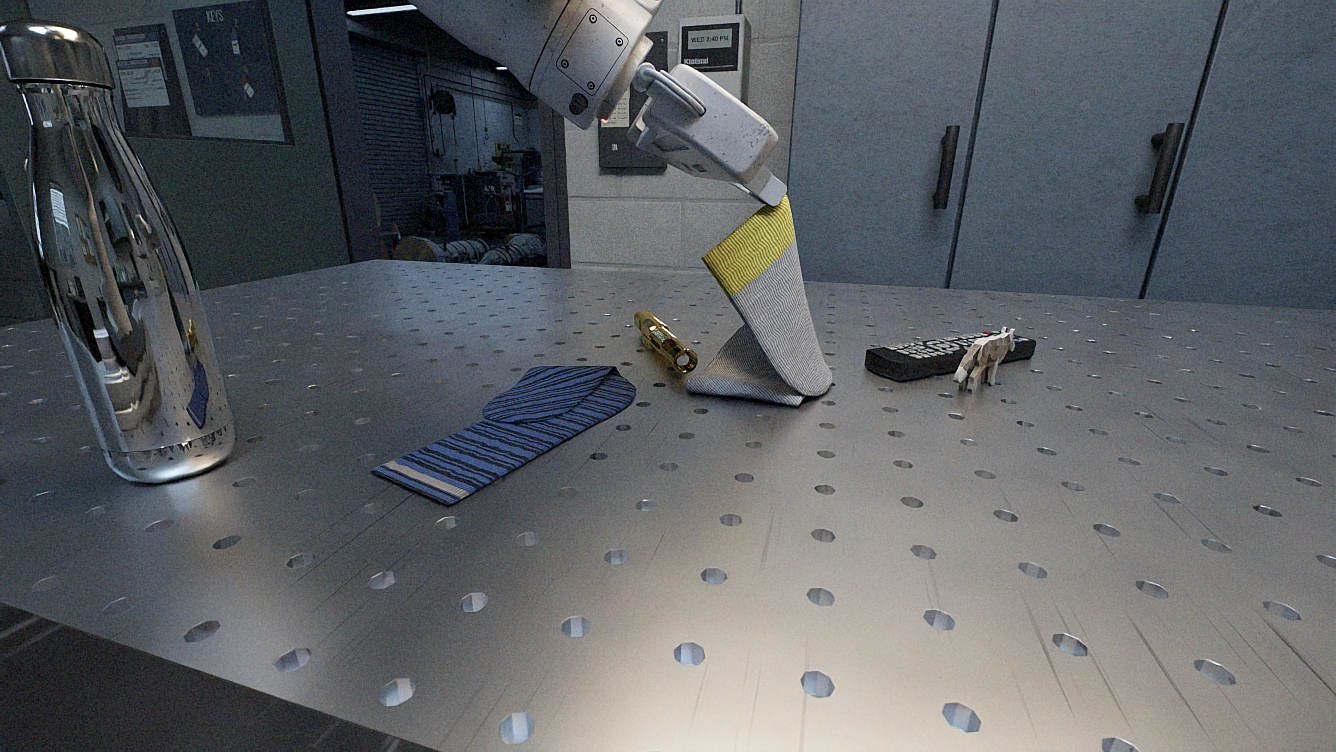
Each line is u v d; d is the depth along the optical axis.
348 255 2.075
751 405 0.480
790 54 1.468
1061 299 0.912
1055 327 0.738
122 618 0.244
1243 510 0.328
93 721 0.147
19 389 0.509
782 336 0.452
